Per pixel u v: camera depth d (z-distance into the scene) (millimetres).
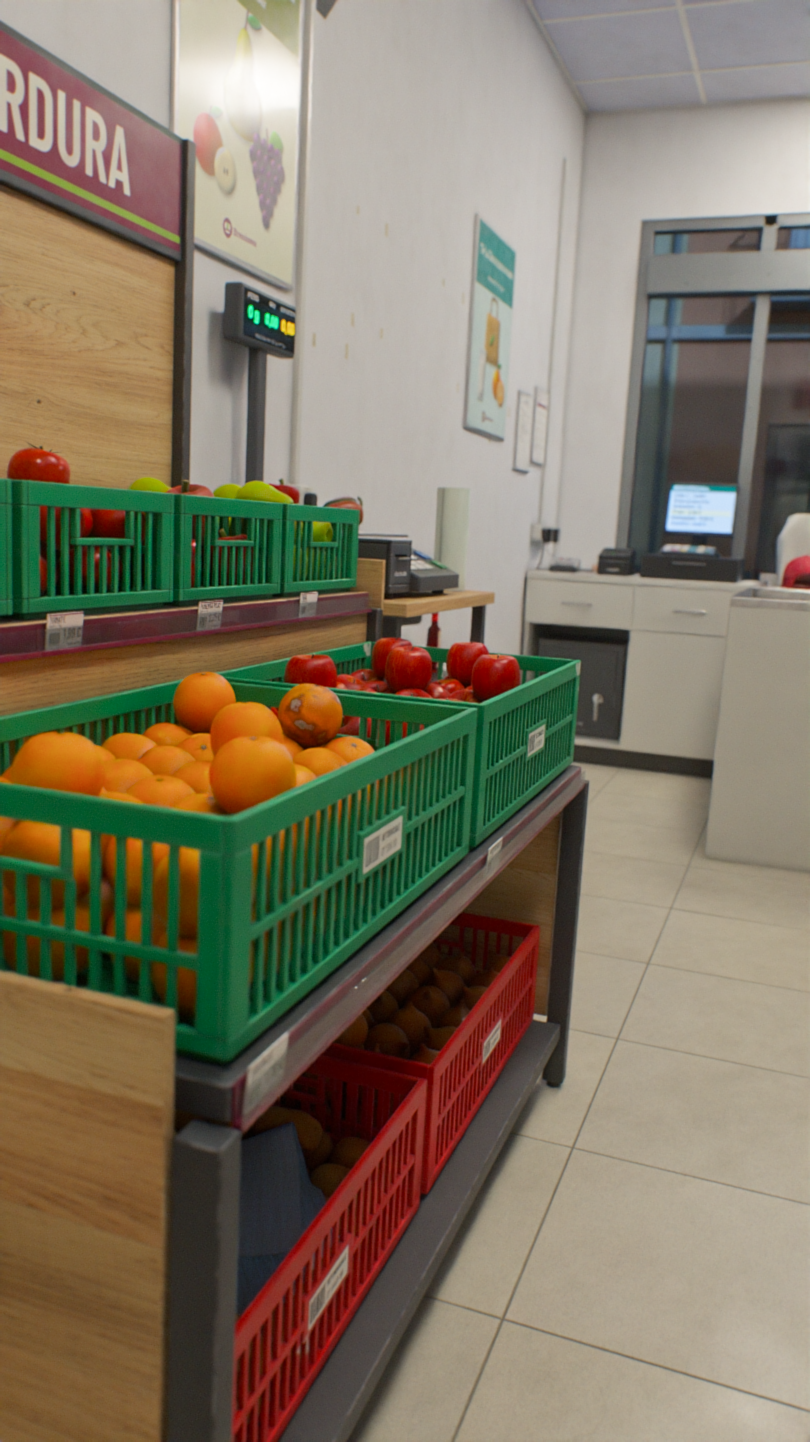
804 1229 1678
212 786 954
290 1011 915
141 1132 783
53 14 1764
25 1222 833
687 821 4107
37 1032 804
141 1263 799
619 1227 1660
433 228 3460
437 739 1198
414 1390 1325
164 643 1424
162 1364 808
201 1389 796
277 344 2405
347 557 2045
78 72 1773
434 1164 1505
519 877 2053
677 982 2597
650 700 4878
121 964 834
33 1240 833
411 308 3356
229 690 1345
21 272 1718
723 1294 1523
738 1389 1355
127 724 1365
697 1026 2366
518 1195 1727
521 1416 1295
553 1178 1778
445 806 1256
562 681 1789
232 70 2252
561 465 5439
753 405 5103
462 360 3862
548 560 5425
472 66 3641
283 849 876
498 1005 1782
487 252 3959
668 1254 1603
